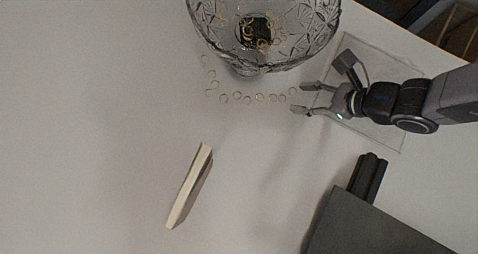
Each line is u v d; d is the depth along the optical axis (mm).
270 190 524
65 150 501
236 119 552
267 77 583
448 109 302
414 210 545
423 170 568
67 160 497
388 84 397
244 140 543
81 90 533
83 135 512
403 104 366
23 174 484
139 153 515
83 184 490
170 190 504
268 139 549
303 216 518
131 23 580
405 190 553
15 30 549
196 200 505
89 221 476
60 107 520
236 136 543
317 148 555
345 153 559
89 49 556
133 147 516
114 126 522
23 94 519
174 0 605
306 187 533
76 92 531
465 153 589
